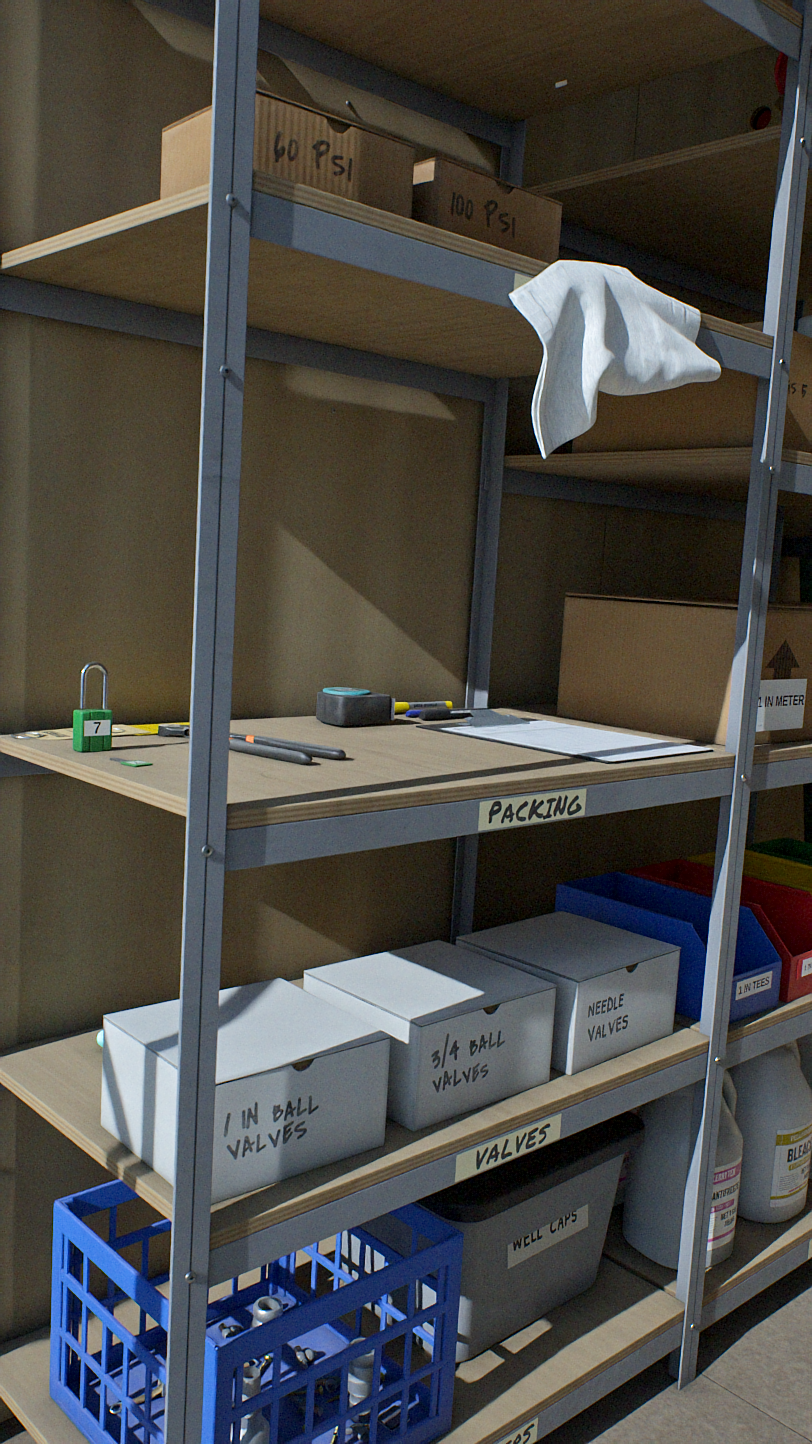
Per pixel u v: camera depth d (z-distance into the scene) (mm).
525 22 1465
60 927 1483
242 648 1611
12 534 1378
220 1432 1148
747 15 1366
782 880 1942
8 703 1400
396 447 1747
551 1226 1563
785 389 1509
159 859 1566
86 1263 1321
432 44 1541
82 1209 1393
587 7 1417
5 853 1422
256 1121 1139
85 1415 1335
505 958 1518
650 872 1997
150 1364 1224
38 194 1347
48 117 1344
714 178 1657
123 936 1544
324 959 1780
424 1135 1280
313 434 1644
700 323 1380
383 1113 1244
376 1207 1208
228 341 961
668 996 1585
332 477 1675
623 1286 1684
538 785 1293
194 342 1486
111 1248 1285
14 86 1314
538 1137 1371
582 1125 1426
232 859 1034
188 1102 1031
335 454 1674
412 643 1817
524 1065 1396
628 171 1660
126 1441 1276
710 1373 1689
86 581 1447
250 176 955
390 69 1627
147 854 1553
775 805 2592
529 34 1497
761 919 1777
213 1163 1112
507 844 2022
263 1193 1144
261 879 1682
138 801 1534
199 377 1514
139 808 1536
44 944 1471
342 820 1112
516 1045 1382
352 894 1801
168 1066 1144
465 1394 1445
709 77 2122
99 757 1255
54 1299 1379
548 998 1410
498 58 1572
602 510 2077
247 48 939
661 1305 1645
